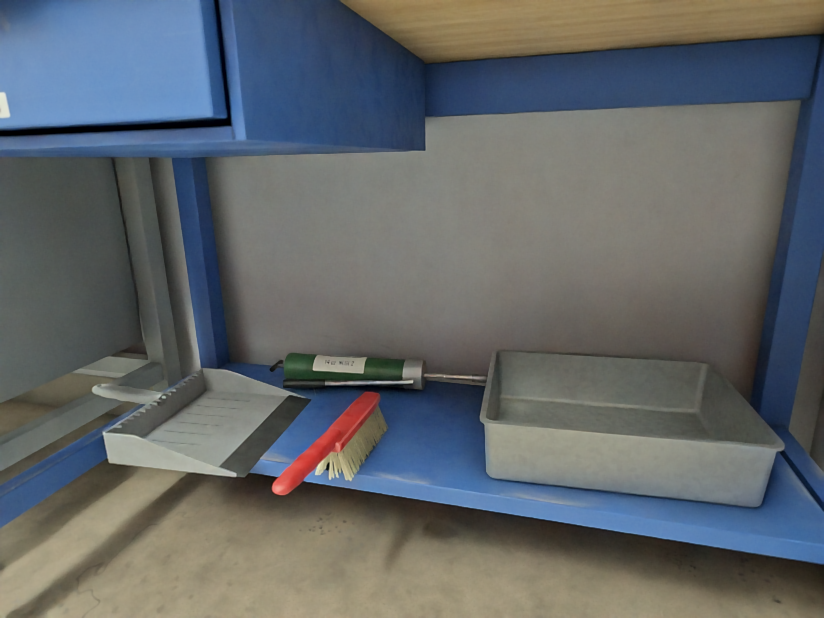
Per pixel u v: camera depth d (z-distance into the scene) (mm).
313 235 1029
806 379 853
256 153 759
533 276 931
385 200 969
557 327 944
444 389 963
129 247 1067
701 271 854
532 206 900
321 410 892
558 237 902
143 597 747
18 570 802
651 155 829
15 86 382
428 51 739
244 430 821
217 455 752
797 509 617
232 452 755
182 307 1165
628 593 735
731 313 858
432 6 526
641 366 853
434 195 942
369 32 579
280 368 1080
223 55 378
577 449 644
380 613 712
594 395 882
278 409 884
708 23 617
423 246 973
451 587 752
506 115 872
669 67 737
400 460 737
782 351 782
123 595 751
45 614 722
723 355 879
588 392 883
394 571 784
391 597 737
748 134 786
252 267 1087
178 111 351
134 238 1057
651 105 755
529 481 674
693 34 672
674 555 804
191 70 340
